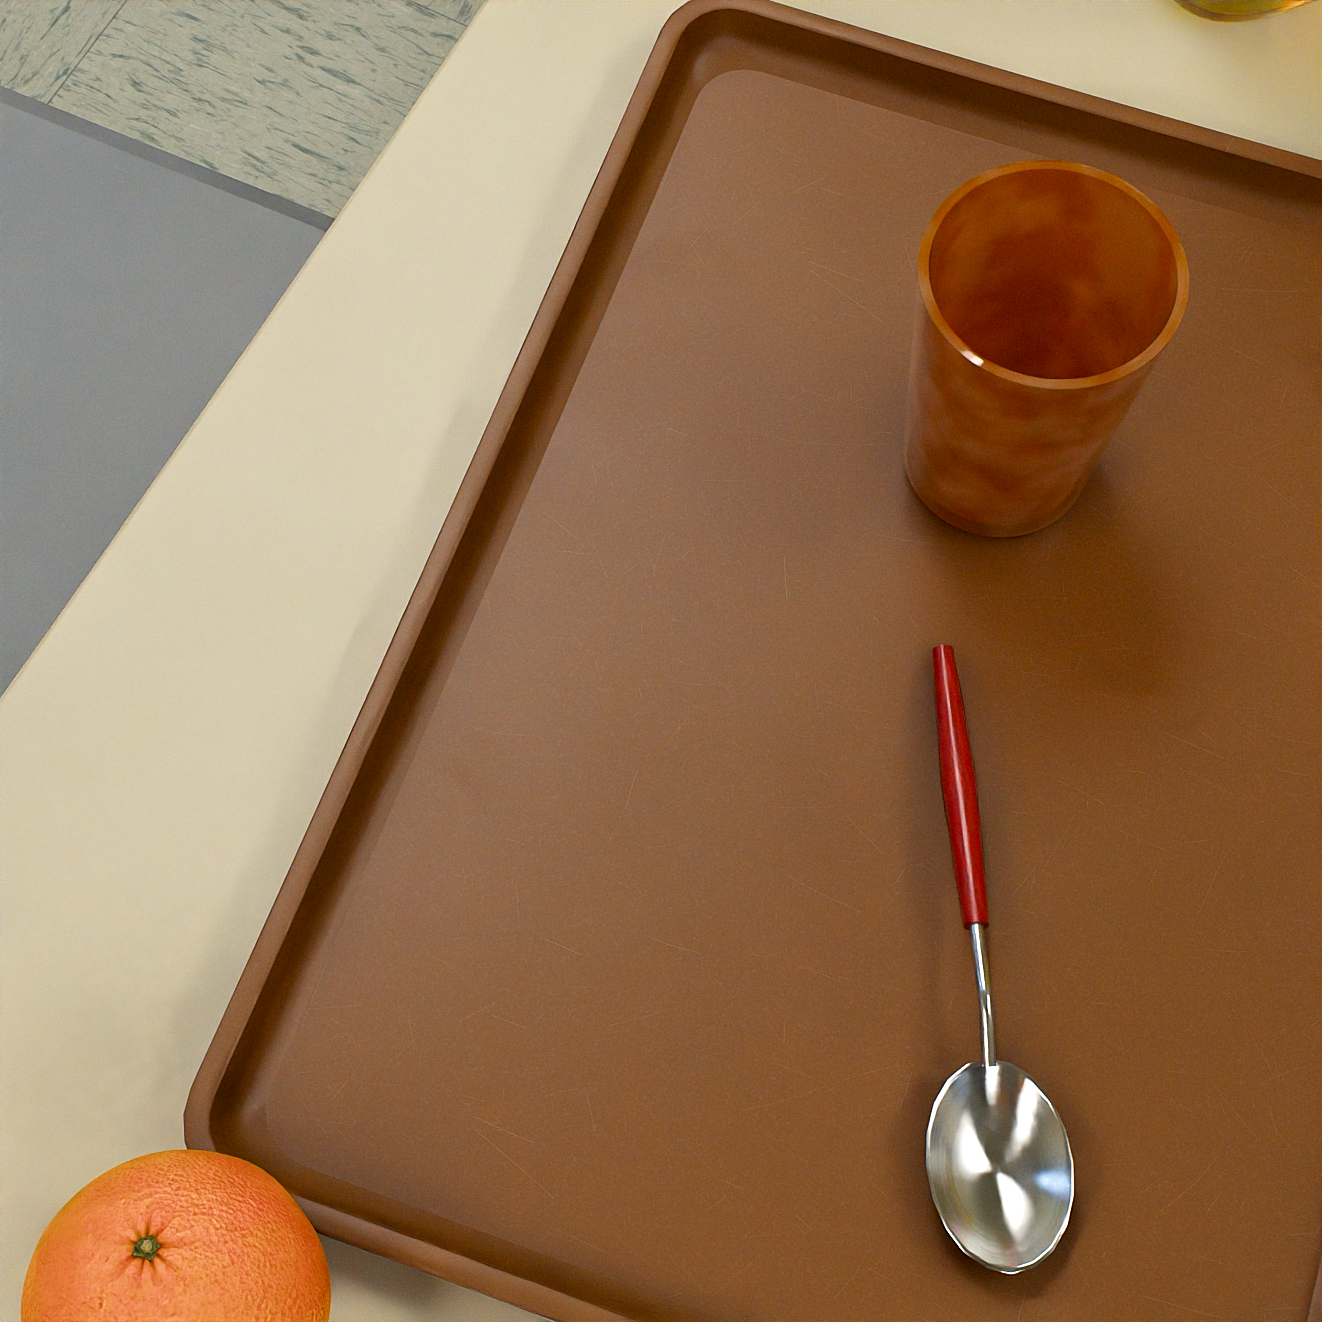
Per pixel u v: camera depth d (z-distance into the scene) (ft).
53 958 2.304
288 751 2.395
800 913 2.325
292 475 2.522
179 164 3.828
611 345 2.581
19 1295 2.177
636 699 2.413
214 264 3.749
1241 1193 2.227
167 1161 2.037
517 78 2.736
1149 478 2.530
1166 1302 2.185
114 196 3.794
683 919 2.320
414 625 2.383
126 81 5.684
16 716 2.404
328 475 2.523
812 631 2.448
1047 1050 2.276
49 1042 2.271
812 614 2.456
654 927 2.316
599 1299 2.158
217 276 3.740
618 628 2.445
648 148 2.665
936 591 2.470
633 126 2.633
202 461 2.526
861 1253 2.195
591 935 2.311
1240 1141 2.246
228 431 2.542
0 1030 2.274
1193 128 2.647
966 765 2.345
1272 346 2.598
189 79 5.691
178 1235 1.976
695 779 2.379
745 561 2.479
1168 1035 2.285
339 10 5.784
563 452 2.526
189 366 3.673
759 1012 2.284
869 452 2.535
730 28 2.723
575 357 2.569
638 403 2.553
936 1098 2.221
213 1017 2.284
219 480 2.518
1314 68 2.764
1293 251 2.648
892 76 2.705
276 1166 2.210
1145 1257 2.201
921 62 2.679
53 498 3.576
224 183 3.815
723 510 2.503
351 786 2.314
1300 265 2.641
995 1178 2.222
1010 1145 2.231
